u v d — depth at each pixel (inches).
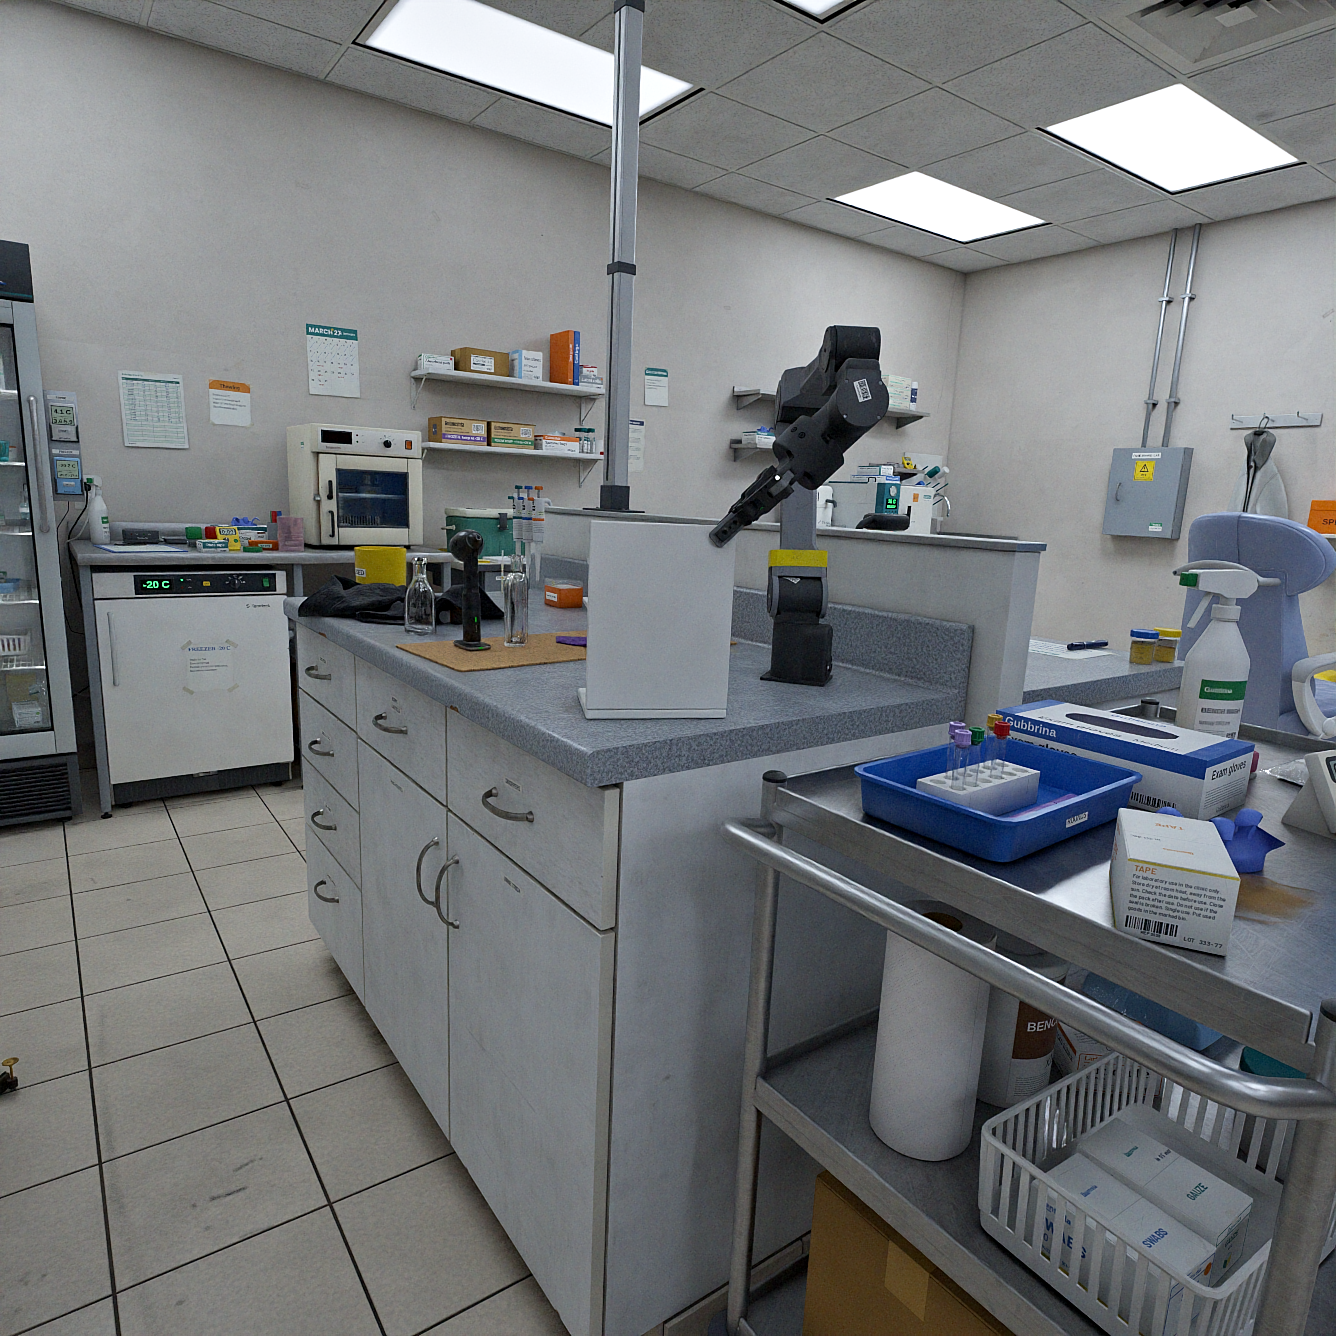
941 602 51.09
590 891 38.33
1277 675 135.27
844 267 209.12
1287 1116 19.26
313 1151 61.01
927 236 203.52
